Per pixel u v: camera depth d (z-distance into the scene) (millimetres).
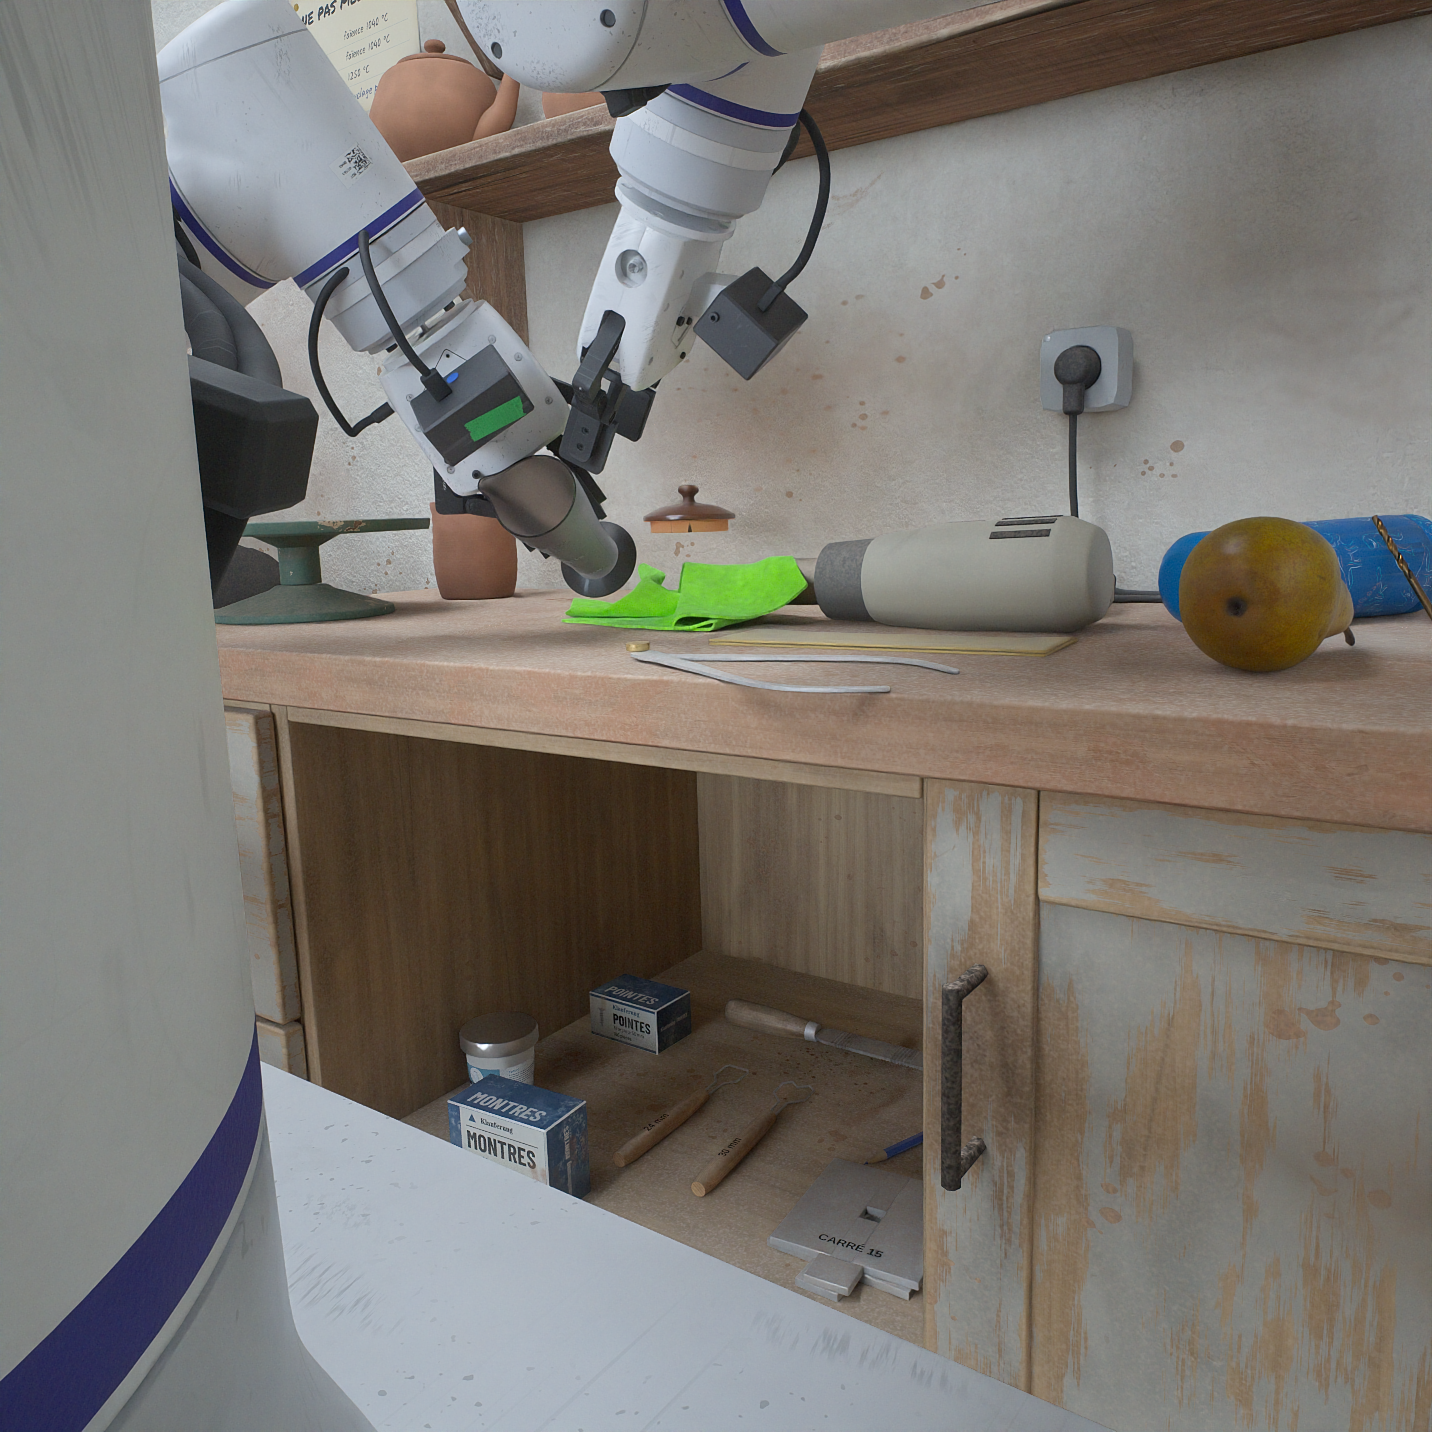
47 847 62
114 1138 67
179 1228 74
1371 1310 486
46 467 62
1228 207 964
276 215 700
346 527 1009
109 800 67
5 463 59
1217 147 961
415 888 997
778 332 692
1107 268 1025
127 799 70
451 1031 1044
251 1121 92
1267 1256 507
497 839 1074
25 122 61
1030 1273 572
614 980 1168
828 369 1195
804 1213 827
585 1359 218
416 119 1240
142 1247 70
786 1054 1095
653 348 702
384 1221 263
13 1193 59
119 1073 68
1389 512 932
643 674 636
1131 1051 527
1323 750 445
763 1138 950
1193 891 495
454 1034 1047
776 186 1196
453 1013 1044
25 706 60
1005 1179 568
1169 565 766
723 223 695
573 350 1380
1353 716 454
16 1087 59
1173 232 990
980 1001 560
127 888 69
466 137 1259
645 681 630
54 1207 62
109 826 67
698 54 507
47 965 61
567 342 1384
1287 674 564
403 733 805
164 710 75
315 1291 240
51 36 64
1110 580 780
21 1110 59
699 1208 857
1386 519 793
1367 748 436
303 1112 313
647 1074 1065
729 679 594
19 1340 59
